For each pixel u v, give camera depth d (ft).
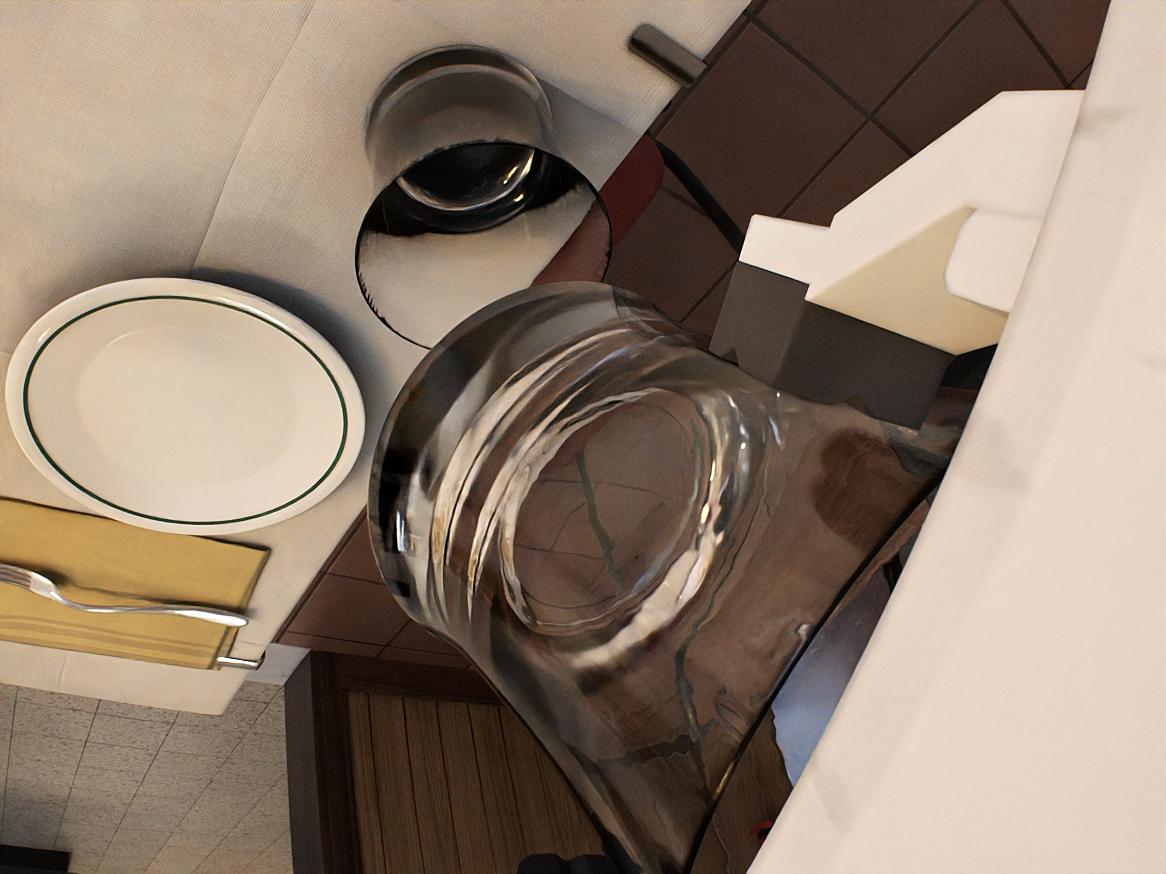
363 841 5.998
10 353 1.167
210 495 1.504
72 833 9.555
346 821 5.989
